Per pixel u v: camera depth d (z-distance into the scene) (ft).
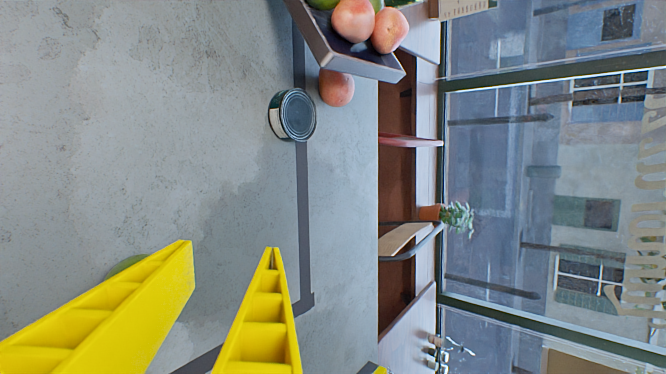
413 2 3.038
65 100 1.003
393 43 1.655
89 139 1.060
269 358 0.244
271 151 1.688
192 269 0.366
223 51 1.425
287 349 0.228
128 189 1.162
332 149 2.102
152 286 0.279
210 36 1.371
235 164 1.517
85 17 1.028
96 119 1.071
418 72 4.881
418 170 5.151
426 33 4.077
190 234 1.363
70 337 0.239
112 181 1.121
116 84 1.109
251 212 1.612
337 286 2.260
